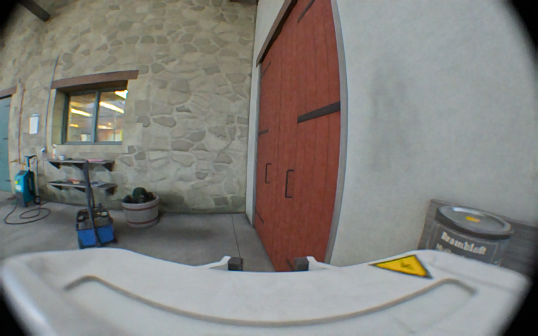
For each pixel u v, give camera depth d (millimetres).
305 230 830
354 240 448
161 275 52
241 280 58
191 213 2362
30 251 512
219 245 1596
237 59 2344
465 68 144
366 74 407
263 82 1820
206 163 2372
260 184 1837
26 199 1022
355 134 475
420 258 51
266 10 1631
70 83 1501
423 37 210
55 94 1413
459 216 121
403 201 304
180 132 2221
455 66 163
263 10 1802
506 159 95
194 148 2302
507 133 91
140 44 1851
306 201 842
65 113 1719
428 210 228
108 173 1917
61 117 1658
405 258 56
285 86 1154
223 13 2171
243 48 2349
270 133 1508
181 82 2145
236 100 2411
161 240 1500
